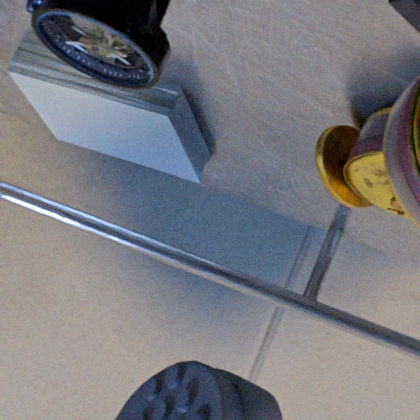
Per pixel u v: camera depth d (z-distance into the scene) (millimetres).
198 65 398
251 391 114
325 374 565
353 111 380
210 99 423
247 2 337
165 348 577
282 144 437
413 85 281
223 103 422
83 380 573
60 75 437
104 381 572
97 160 621
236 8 344
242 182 502
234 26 356
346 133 382
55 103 458
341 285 583
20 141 629
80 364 576
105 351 578
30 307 590
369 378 563
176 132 432
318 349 571
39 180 619
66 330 584
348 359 568
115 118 445
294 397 562
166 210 606
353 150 363
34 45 446
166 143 448
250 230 599
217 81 404
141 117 431
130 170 617
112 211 608
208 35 370
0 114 637
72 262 599
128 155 485
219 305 584
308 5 323
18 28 436
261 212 602
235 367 570
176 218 604
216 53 381
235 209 604
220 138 460
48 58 441
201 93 422
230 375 117
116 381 572
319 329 575
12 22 433
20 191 523
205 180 522
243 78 392
